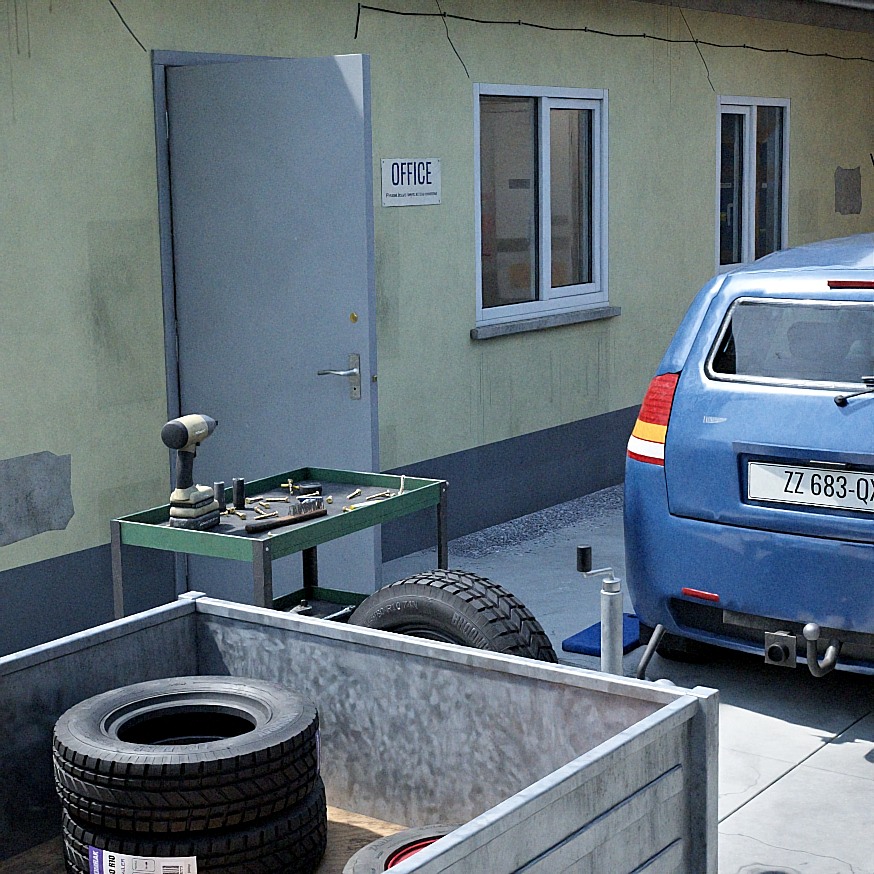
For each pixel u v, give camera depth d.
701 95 9.047
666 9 8.649
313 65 5.337
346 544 5.540
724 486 4.894
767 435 4.792
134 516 3.946
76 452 5.582
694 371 5.061
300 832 2.903
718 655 5.565
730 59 9.296
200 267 5.793
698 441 4.957
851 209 10.898
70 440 5.556
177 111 5.757
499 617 3.042
